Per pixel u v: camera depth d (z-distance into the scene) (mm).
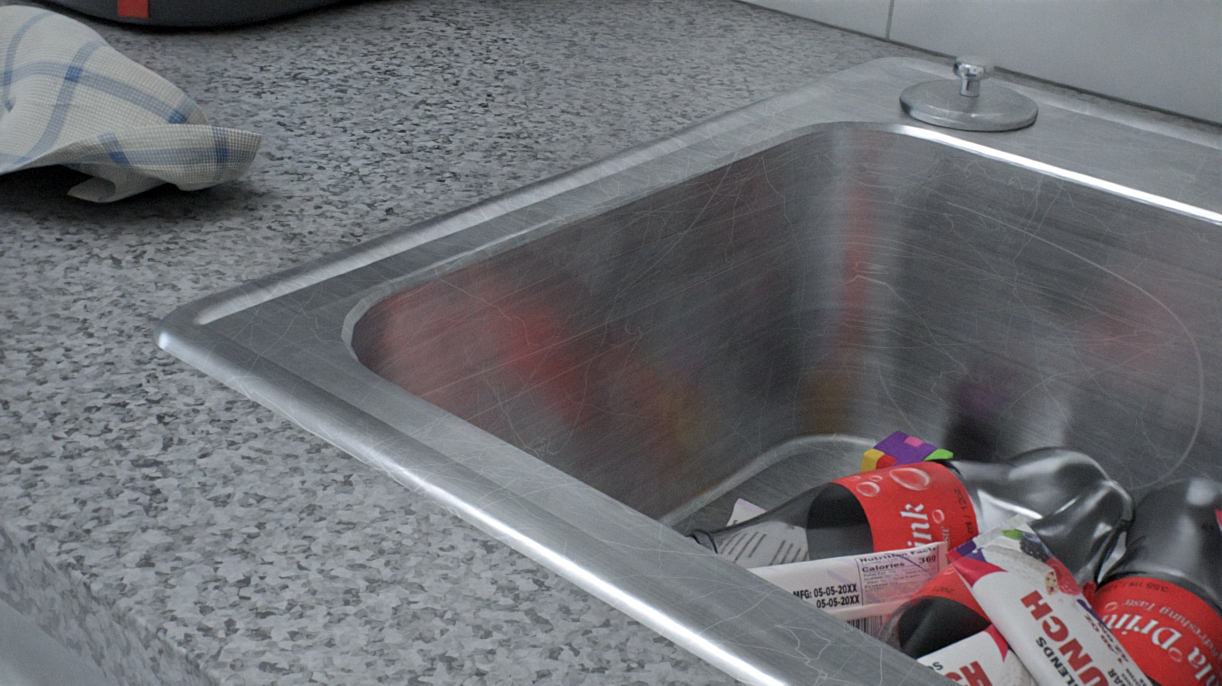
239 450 505
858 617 660
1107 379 760
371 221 669
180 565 451
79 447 503
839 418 855
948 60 906
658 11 971
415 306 620
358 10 942
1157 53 833
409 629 429
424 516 476
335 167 721
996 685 584
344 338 572
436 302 628
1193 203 720
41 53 675
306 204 682
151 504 477
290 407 524
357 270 620
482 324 652
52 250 630
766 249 793
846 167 807
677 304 749
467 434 514
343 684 408
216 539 462
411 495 486
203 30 891
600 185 710
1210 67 818
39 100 665
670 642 428
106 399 530
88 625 449
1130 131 803
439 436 512
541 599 443
